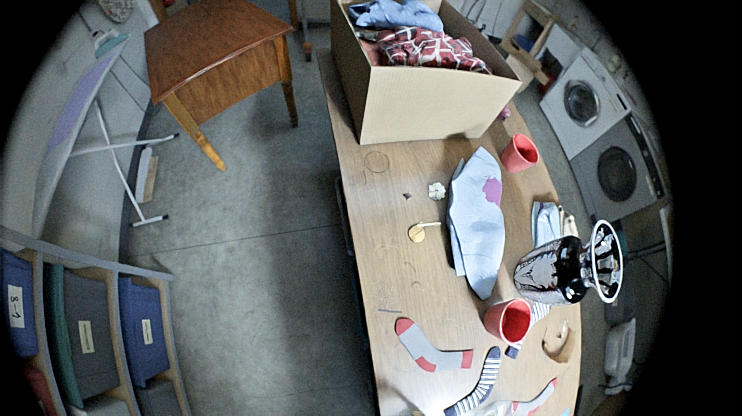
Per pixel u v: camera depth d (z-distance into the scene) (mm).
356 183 616
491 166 538
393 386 492
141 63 1339
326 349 1211
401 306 540
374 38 519
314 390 1150
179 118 910
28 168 455
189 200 1426
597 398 929
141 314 957
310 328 1240
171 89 731
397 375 499
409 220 591
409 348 509
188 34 855
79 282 588
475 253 541
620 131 798
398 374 499
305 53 1773
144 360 867
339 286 1296
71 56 536
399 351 514
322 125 1552
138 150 1502
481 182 543
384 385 493
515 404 446
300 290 1291
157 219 1373
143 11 1066
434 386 488
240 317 1251
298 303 1273
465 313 532
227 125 1570
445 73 399
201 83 834
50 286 456
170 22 943
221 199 1424
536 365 481
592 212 1329
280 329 1238
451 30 569
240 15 873
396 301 543
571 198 1439
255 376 1167
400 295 547
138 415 628
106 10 599
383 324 531
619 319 949
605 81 746
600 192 1195
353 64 498
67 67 544
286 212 1399
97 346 597
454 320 529
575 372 454
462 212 566
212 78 848
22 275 288
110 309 738
